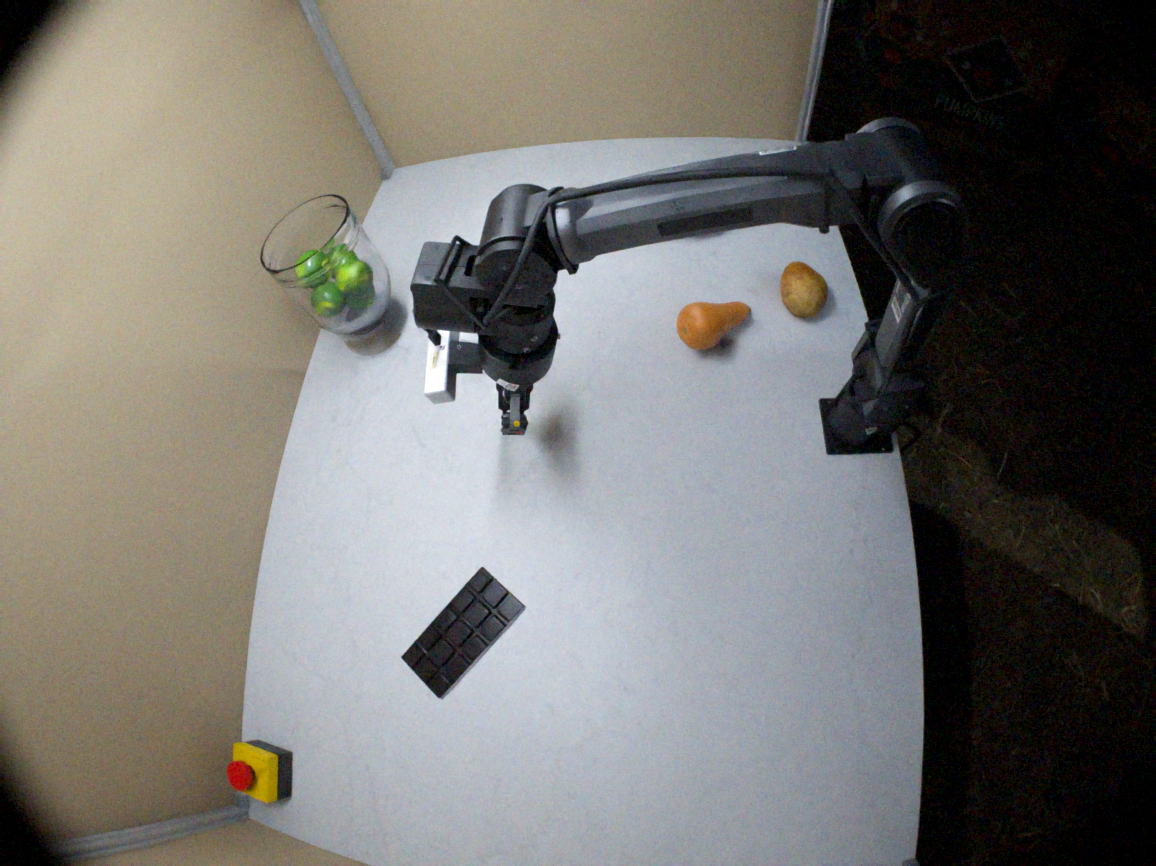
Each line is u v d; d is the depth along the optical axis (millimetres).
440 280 349
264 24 502
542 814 461
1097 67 1313
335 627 577
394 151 925
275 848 409
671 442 630
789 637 515
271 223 631
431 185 916
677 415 644
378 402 709
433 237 844
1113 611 1072
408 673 545
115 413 386
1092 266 1653
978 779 979
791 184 257
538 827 455
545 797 470
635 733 493
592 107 838
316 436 700
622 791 465
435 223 860
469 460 652
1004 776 959
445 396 465
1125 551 1140
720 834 429
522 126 883
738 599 541
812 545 554
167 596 443
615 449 635
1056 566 1191
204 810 408
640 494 607
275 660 563
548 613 561
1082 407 1390
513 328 398
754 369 658
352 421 702
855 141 251
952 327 1604
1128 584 1091
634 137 902
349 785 487
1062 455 1335
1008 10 1207
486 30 679
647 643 534
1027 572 1208
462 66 746
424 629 567
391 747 507
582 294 743
